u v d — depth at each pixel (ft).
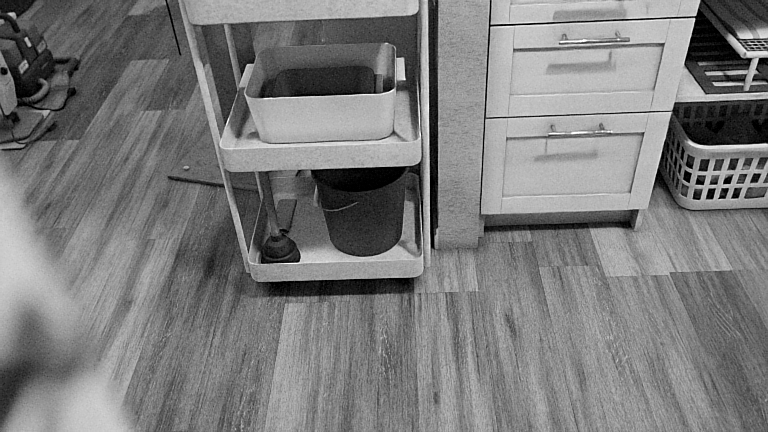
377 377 5.629
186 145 8.502
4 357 0.576
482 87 5.650
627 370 5.568
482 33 5.346
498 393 5.453
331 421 5.324
